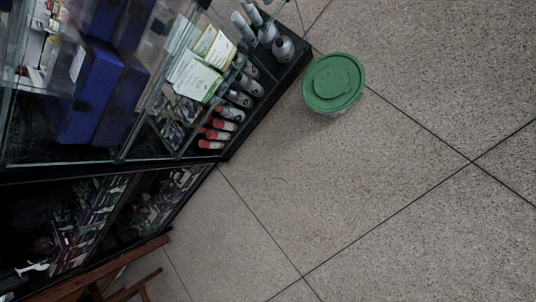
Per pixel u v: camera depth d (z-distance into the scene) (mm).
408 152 717
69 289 872
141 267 1553
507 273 605
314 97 659
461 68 645
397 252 740
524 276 589
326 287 868
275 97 901
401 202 731
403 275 732
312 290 899
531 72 574
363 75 583
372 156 772
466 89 640
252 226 1047
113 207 730
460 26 644
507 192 602
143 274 1542
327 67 628
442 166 673
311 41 877
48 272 781
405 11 712
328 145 851
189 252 1285
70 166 453
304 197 907
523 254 589
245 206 1066
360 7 781
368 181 781
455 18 649
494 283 619
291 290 948
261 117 962
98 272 983
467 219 646
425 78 689
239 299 1099
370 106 772
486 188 623
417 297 714
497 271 615
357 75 595
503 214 607
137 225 1121
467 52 637
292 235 940
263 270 1020
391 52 735
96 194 637
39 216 857
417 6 696
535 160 574
